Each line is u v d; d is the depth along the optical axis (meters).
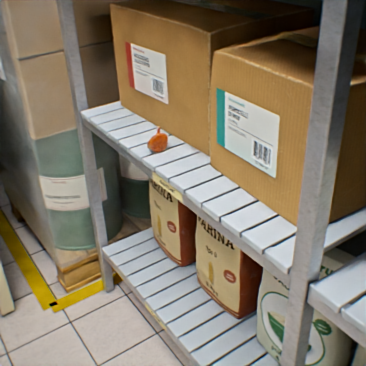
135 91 1.136
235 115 0.807
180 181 0.891
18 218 1.917
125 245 1.457
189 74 0.929
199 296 1.259
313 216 0.588
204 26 0.872
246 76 0.752
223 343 1.123
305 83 0.646
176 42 0.929
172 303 1.241
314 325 0.916
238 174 0.858
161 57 0.988
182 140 1.037
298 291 0.665
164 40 0.961
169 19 0.929
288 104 0.685
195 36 0.876
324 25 0.482
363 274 0.657
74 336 1.406
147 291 1.281
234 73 0.778
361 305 0.608
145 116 1.140
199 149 0.993
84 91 1.203
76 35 1.129
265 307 1.033
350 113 0.662
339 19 0.464
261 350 1.103
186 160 0.963
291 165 0.719
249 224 0.767
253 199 0.830
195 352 1.103
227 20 0.905
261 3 1.044
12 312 1.497
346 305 0.614
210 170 0.924
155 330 1.419
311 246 0.612
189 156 0.977
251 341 1.126
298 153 0.697
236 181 0.870
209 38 0.851
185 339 1.137
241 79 0.765
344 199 0.752
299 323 0.688
